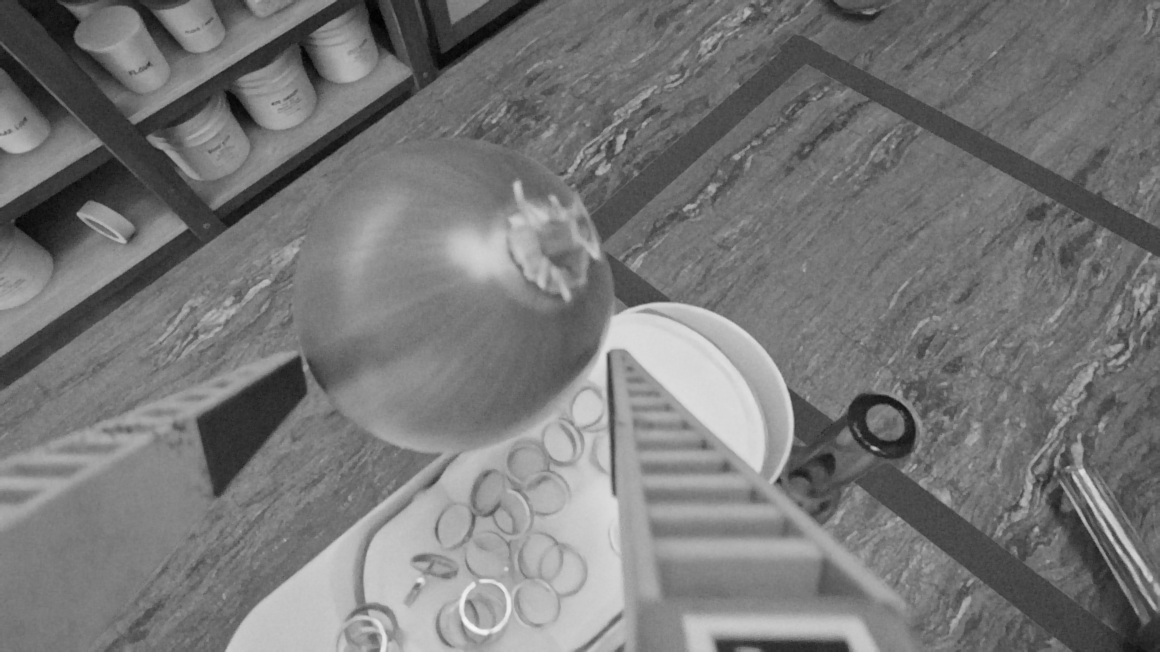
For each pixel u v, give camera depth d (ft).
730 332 0.976
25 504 0.279
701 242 1.959
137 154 4.417
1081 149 2.048
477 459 0.909
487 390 0.425
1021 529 1.543
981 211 1.960
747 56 2.309
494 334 0.408
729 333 0.978
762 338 1.804
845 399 1.711
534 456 0.886
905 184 2.020
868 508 1.582
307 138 5.398
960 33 2.309
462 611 0.809
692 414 0.363
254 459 1.717
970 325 1.790
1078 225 1.920
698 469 0.309
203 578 1.585
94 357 1.882
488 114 2.243
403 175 0.430
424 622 0.849
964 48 2.274
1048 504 1.566
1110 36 2.266
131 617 1.552
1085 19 2.310
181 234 5.118
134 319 1.934
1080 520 1.545
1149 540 1.518
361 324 0.409
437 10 5.696
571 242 0.384
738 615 0.198
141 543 0.340
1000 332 1.777
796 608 0.200
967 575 1.503
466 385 0.418
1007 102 2.151
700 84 2.258
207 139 4.878
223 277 1.987
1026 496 1.577
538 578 0.820
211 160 5.054
